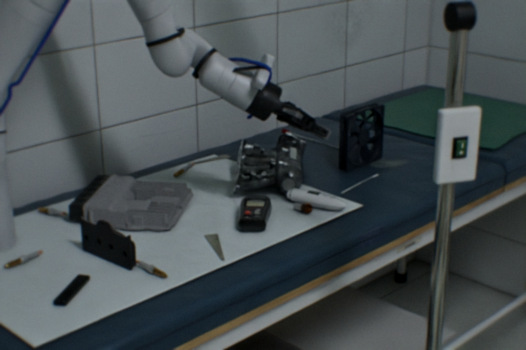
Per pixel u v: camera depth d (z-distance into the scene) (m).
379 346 2.154
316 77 2.518
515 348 2.595
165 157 2.177
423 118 2.432
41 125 1.894
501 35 2.686
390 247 1.813
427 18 2.845
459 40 1.267
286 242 1.660
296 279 1.608
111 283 1.495
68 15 1.872
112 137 2.042
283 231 1.701
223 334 1.522
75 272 1.534
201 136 2.248
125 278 1.512
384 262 1.839
